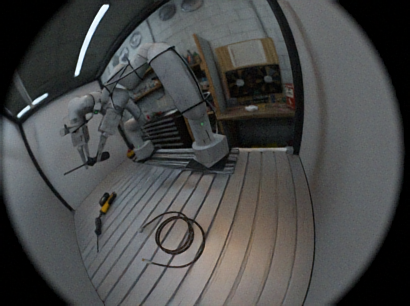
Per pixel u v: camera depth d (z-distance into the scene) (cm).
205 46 103.6
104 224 35.1
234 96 133.1
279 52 86.0
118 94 32.9
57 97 32.9
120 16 69.9
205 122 41.9
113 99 32.2
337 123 11.4
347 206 6.7
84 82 50.7
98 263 17.3
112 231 31.6
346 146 9.2
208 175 47.7
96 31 68.5
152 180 56.0
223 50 105.5
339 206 9.0
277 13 11.8
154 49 20.2
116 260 20.5
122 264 19.4
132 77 30.5
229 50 102.8
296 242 15.8
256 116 91.6
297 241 15.7
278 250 16.4
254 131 169.9
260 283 11.2
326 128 16.1
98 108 26.9
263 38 76.4
